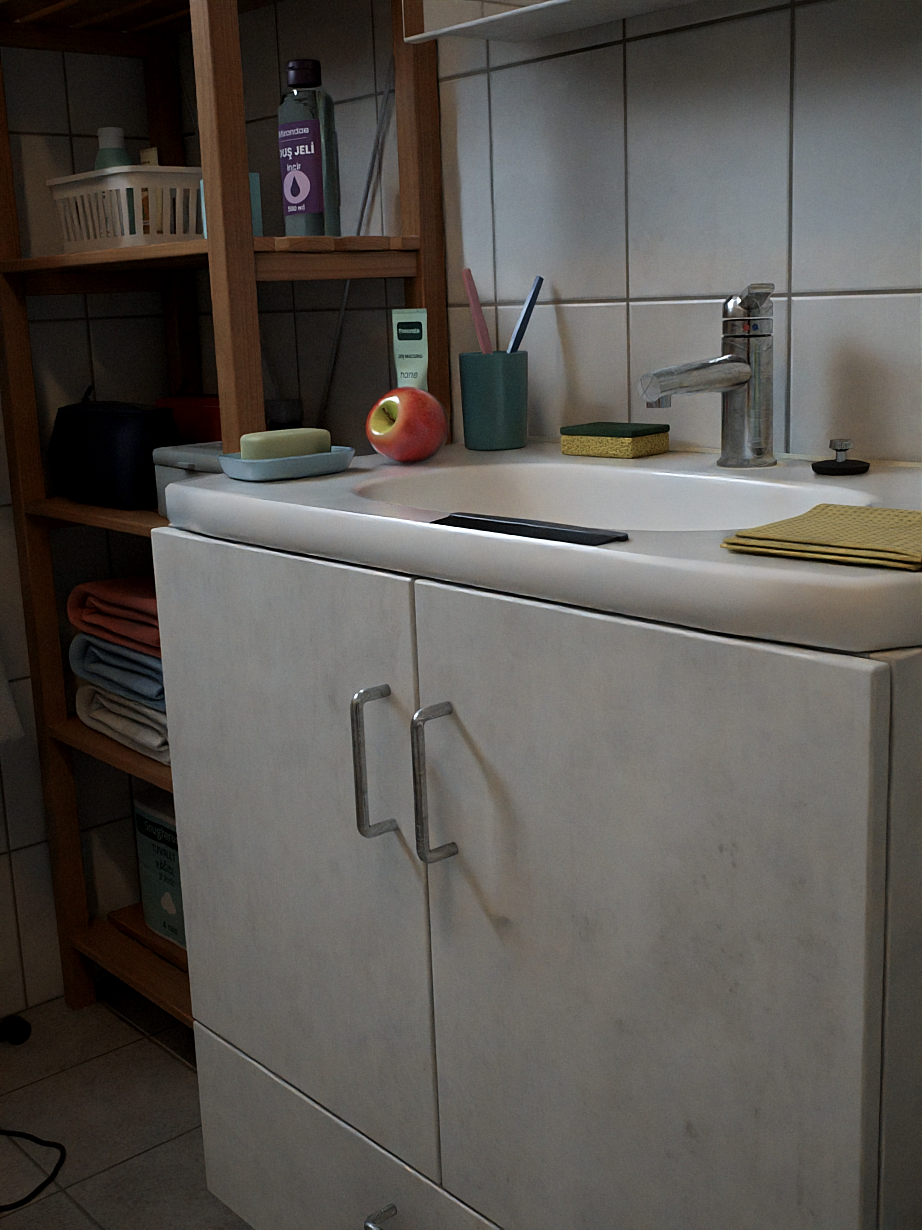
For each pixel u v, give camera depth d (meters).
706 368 1.223
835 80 1.232
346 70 1.731
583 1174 1.018
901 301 1.220
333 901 1.210
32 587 1.966
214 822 1.346
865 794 0.779
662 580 0.864
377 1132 1.219
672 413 1.433
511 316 1.585
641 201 1.417
